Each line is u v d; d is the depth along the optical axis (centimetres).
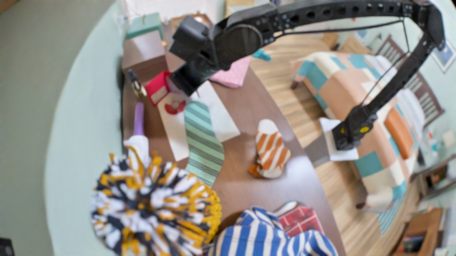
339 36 220.5
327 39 241.3
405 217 88.8
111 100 39.5
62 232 9.5
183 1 129.0
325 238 19.4
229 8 154.7
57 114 15.3
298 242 18.0
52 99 14.2
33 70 9.1
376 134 81.4
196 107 43.0
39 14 6.7
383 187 75.3
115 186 10.5
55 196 11.1
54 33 12.4
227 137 39.7
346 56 124.3
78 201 15.6
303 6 15.0
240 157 37.4
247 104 45.1
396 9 7.4
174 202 10.5
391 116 80.2
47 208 8.8
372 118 30.8
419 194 99.6
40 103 11.3
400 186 59.4
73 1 15.3
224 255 17.3
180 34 20.6
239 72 50.4
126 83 47.1
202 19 71.9
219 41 20.2
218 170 35.2
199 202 14.4
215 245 19.2
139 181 11.1
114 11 45.1
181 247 10.5
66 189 13.9
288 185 34.6
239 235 18.8
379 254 74.0
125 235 9.6
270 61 191.9
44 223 7.2
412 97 99.9
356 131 36.6
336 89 110.2
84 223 14.7
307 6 14.7
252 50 21.0
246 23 18.0
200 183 15.1
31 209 6.1
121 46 55.3
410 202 98.1
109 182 9.9
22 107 7.6
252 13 17.5
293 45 223.7
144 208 10.7
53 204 10.2
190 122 40.6
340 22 204.0
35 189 7.9
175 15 142.0
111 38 43.1
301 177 35.6
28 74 8.2
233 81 46.4
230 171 35.6
